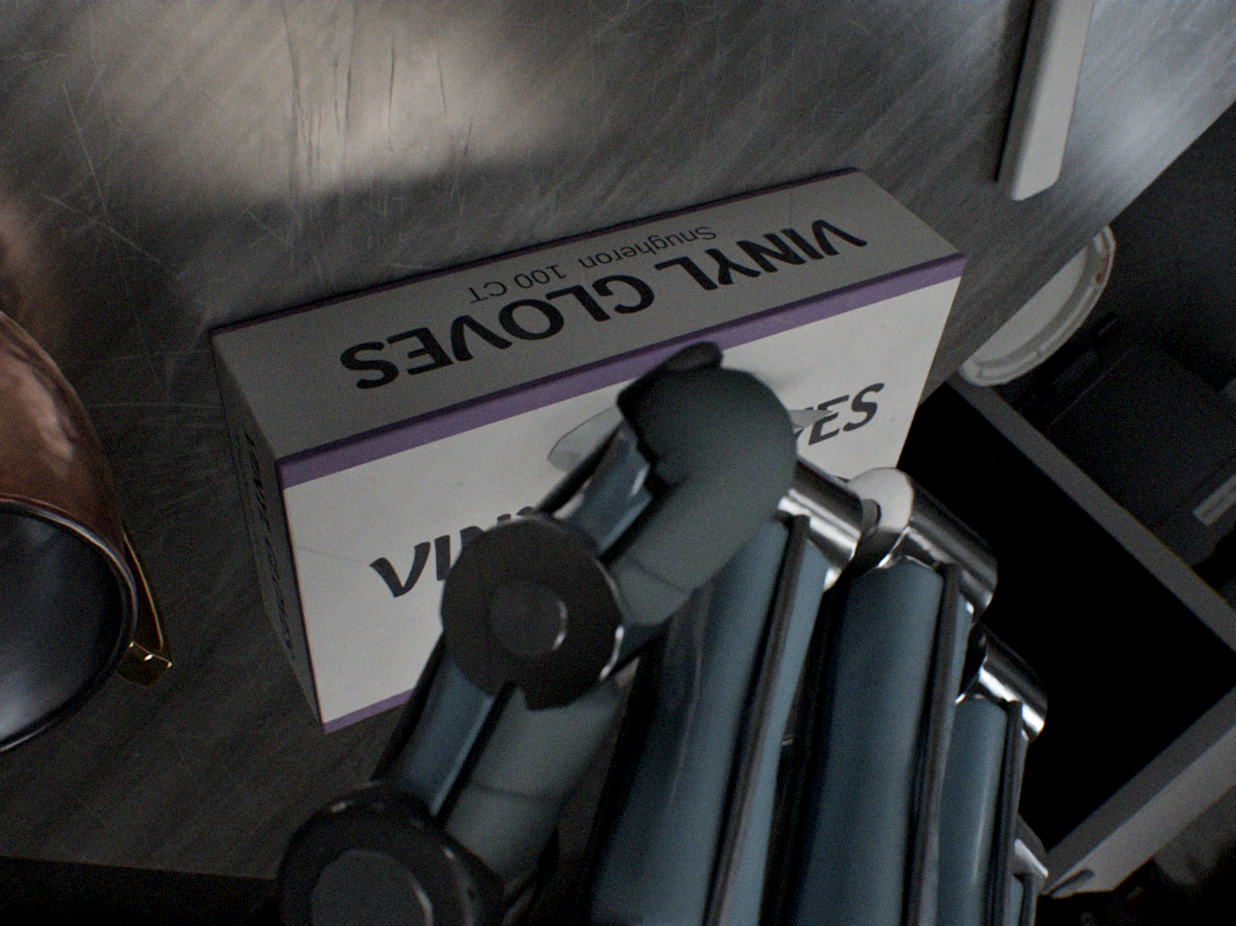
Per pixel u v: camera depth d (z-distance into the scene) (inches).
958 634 5.75
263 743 19.00
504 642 4.44
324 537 12.90
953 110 17.42
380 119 12.69
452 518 13.80
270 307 13.56
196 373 13.63
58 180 11.29
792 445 4.42
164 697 17.03
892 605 5.61
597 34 13.39
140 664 11.49
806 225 15.87
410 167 13.29
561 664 4.40
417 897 4.52
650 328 14.01
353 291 14.03
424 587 14.39
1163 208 91.22
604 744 102.26
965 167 18.47
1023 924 6.31
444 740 4.67
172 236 12.33
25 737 10.60
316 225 13.16
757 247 15.40
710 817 4.59
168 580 15.55
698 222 15.68
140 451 13.94
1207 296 105.66
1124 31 18.25
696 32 14.08
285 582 13.98
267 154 12.28
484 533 4.46
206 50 11.21
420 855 4.52
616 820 4.69
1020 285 21.62
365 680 15.02
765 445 4.29
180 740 17.87
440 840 4.53
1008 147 18.36
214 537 15.48
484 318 13.87
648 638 4.79
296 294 13.63
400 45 12.23
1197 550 89.48
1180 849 93.54
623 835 4.63
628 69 13.93
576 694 4.40
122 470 13.99
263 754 19.19
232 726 18.29
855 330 15.47
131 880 79.67
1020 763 6.16
